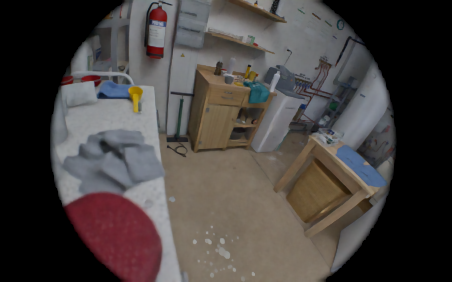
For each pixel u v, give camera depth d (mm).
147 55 1196
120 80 910
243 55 1642
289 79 1772
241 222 1239
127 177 341
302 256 1103
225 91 1370
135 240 187
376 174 1002
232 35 1403
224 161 1785
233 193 1456
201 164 1649
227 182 1545
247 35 1509
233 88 1367
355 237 1044
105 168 314
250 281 895
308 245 1193
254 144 2095
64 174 295
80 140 388
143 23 1125
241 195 1462
